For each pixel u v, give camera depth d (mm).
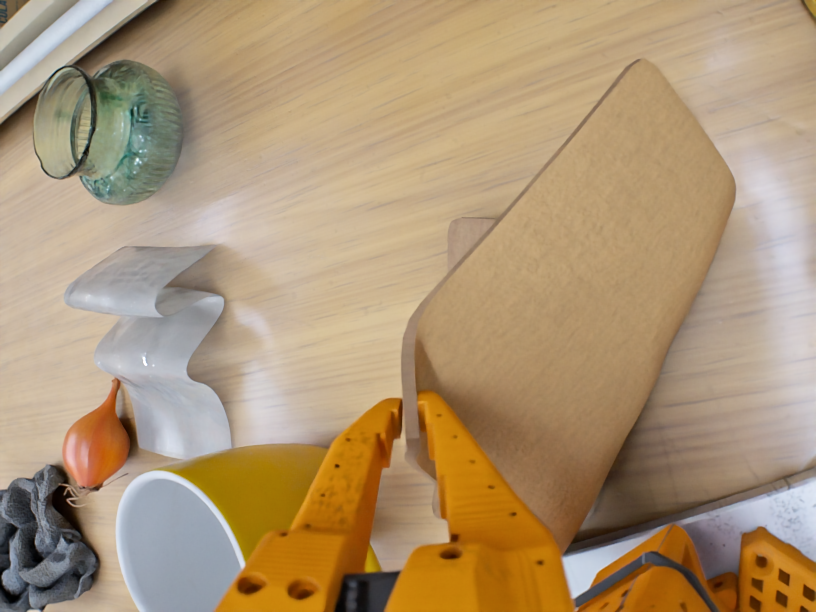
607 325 203
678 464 256
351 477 150
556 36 270
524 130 280
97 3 386
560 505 220
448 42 295
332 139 332
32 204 482
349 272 331
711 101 241
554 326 199
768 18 227
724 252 243
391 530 329
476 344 195
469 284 189
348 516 139
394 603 105
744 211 238
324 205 337
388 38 311
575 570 265
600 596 198
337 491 146
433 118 302
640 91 187
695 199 201
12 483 483
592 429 214
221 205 374
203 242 384
